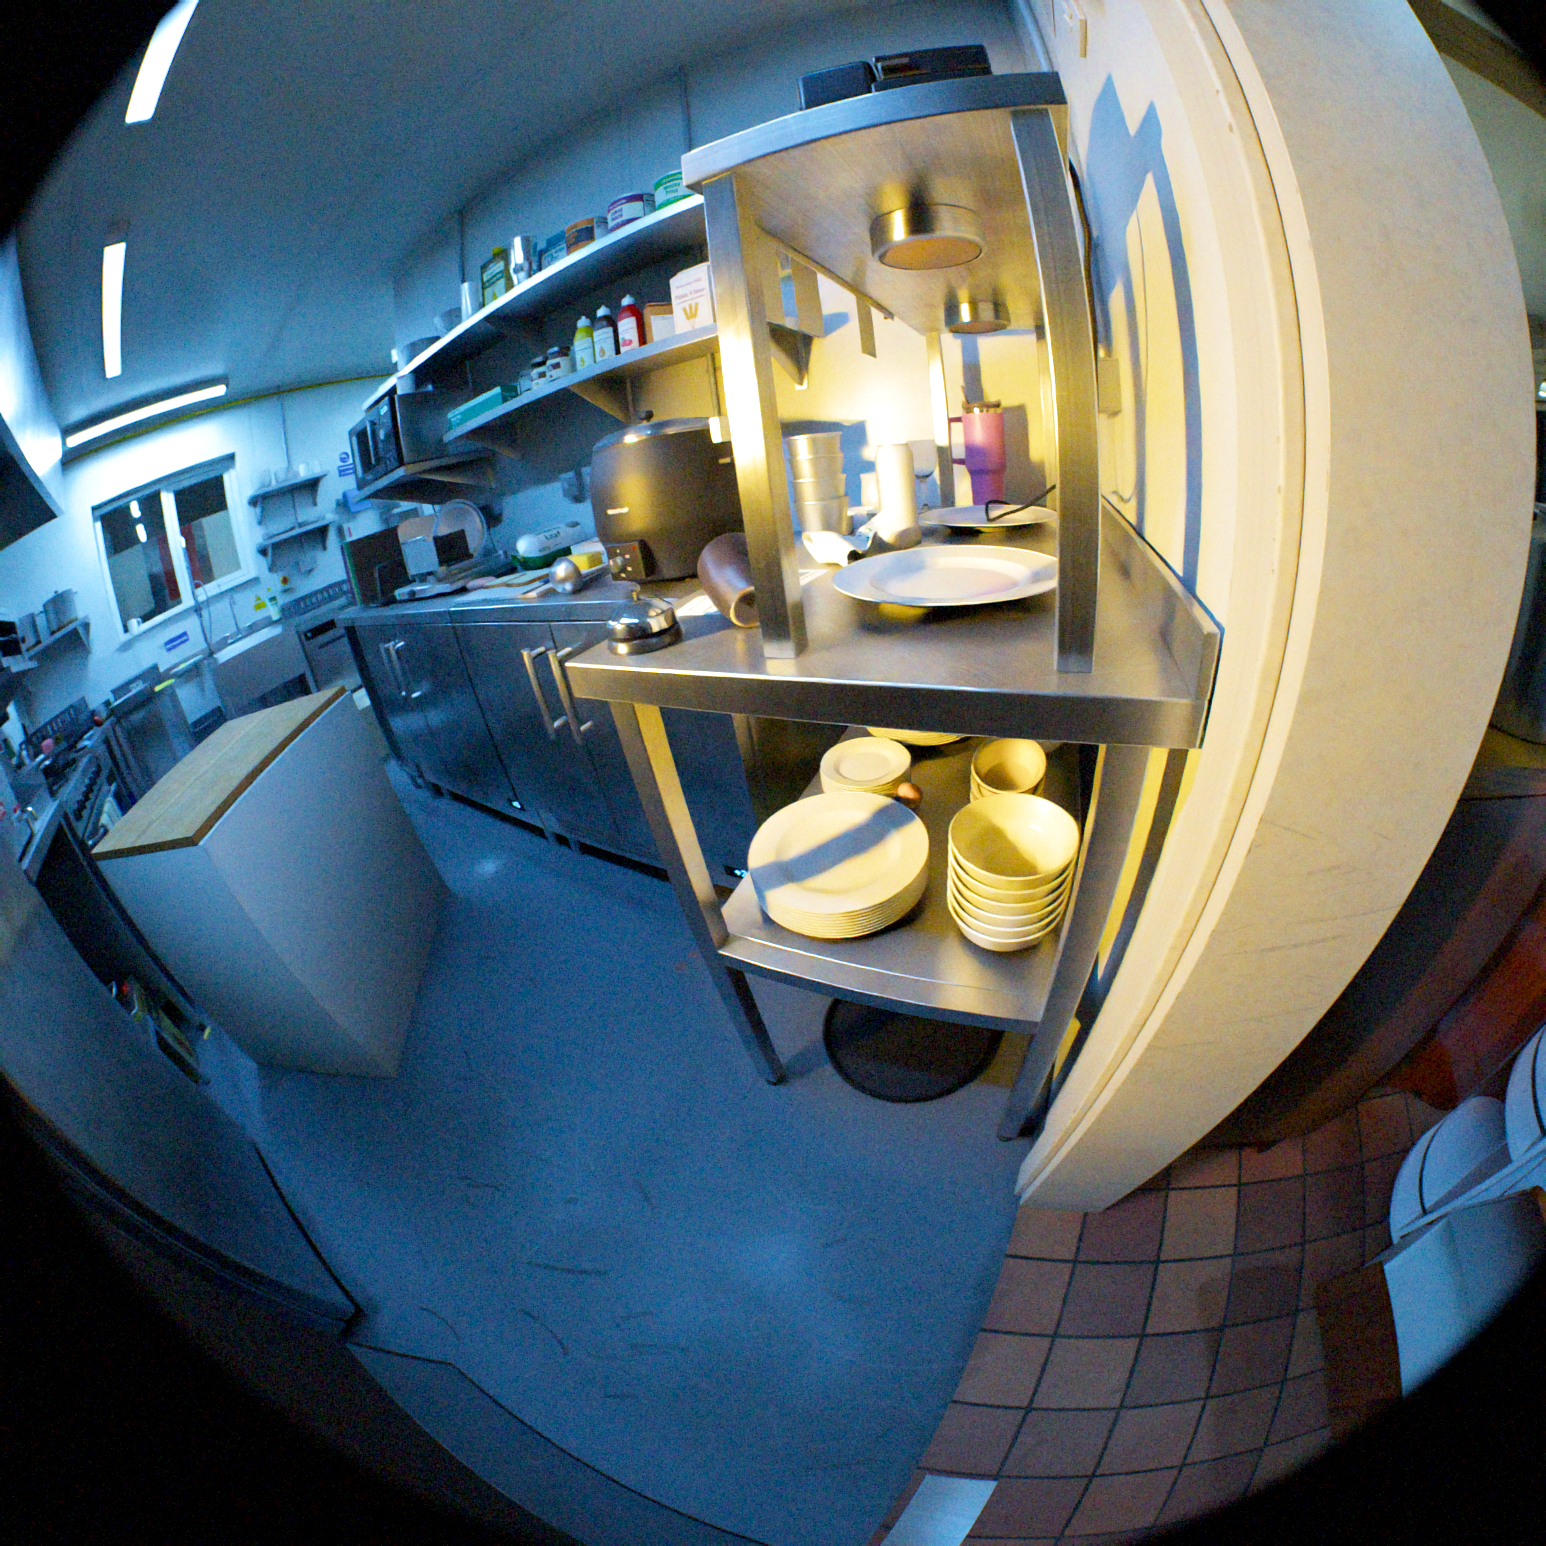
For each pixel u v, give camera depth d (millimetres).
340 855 946
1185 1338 228
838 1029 1001
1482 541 117
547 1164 685
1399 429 125
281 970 614
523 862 1608
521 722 1291
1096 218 565
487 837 1740
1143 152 267
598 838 1460
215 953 541
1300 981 242
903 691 394
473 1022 1001
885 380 1245
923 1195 645
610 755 1186
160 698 1548
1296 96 72
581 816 1359
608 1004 1097
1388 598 154
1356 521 151
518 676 1214
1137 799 378
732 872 1276
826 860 775
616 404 1467
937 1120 788
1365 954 214
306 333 1674
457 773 1621
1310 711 190
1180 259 277
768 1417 234
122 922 475
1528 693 200
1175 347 349
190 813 542
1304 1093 411
